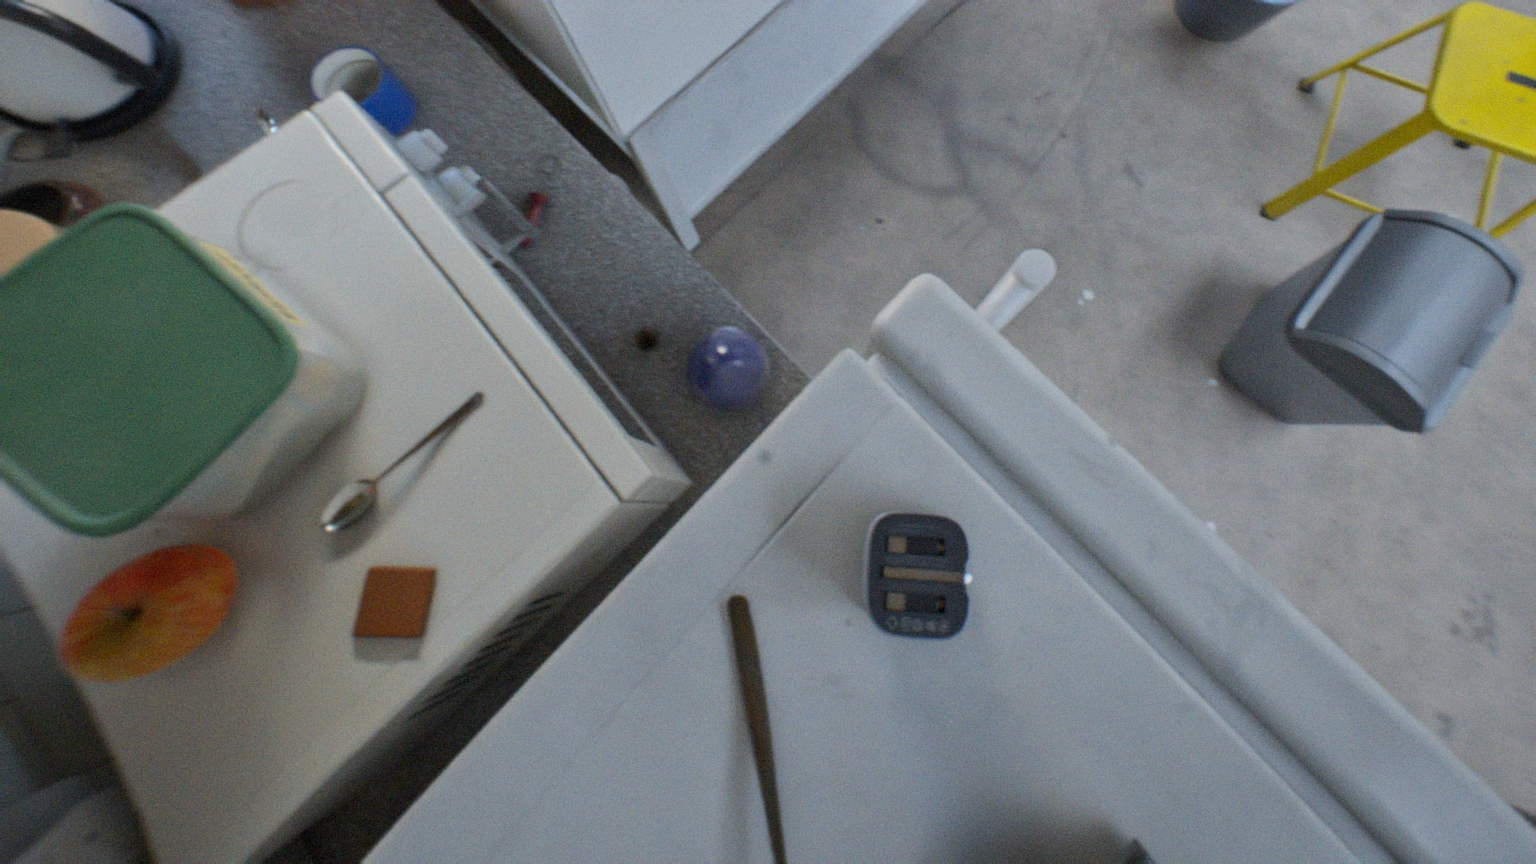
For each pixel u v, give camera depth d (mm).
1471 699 1697
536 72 2136
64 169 1082
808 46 1908
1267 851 393
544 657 900
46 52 995
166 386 614
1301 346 1523
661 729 404
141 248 648
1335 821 411
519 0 1066
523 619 770
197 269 642
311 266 765
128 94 1082
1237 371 1823
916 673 413
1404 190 2045
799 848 390
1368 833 410
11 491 704
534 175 1083
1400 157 2074
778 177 2044
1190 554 435
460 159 1090
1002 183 2043
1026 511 452
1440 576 1763
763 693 405
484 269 767
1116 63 2157
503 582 679
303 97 1118
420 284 760
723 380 880
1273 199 1988
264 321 628
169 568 626
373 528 692
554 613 890
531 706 407
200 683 658
